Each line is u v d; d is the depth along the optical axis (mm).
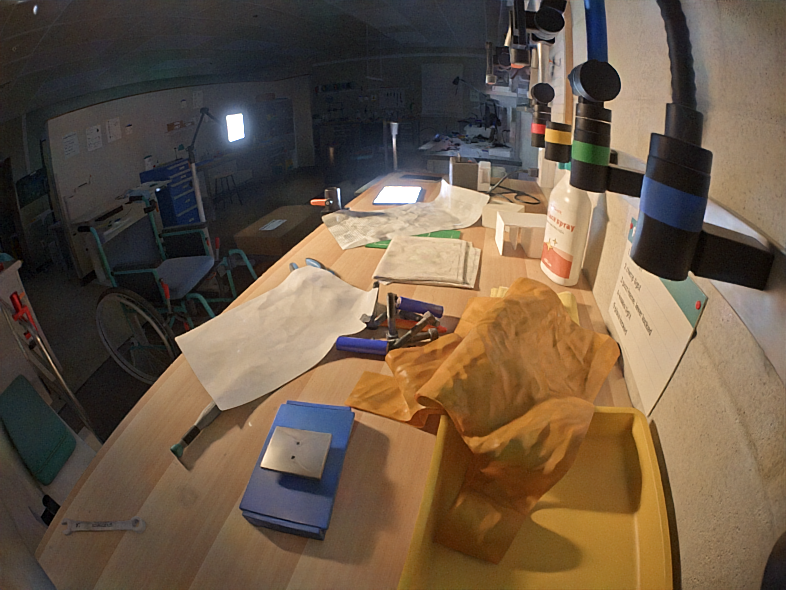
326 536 235
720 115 159
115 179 2783
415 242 713
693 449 190
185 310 1306
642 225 143
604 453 284
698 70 169
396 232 782
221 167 4654
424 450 315
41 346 531
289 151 5848
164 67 4023
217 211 4309
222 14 2526
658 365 285
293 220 3109
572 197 498
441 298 548
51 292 2539
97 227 2500
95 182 2501
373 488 279
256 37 3996
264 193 4924
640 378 323
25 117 2028
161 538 202
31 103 1865
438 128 7446
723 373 174
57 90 2158
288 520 229
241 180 5218
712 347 196
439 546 225
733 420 149
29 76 1183
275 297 558
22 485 331
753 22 63
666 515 178
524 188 1181
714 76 148
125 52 2405
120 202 2451
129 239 1373
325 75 7206
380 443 323
